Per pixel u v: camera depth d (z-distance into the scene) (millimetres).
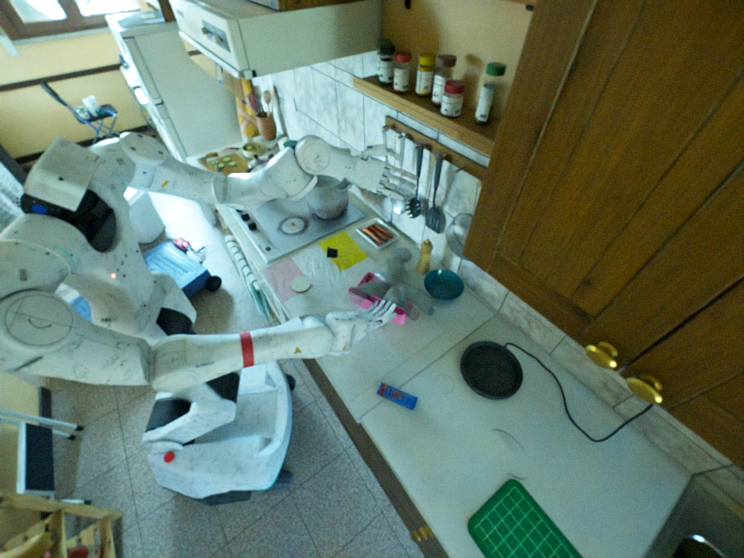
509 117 414
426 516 743
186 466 1268
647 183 326
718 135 270
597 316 441
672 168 305
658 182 320
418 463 815
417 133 1028
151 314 785
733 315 314
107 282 639
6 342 413
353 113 1302
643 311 384
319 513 1461
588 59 321
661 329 376
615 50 301
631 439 843
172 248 2400
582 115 347
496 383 935
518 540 709
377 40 946
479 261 583
